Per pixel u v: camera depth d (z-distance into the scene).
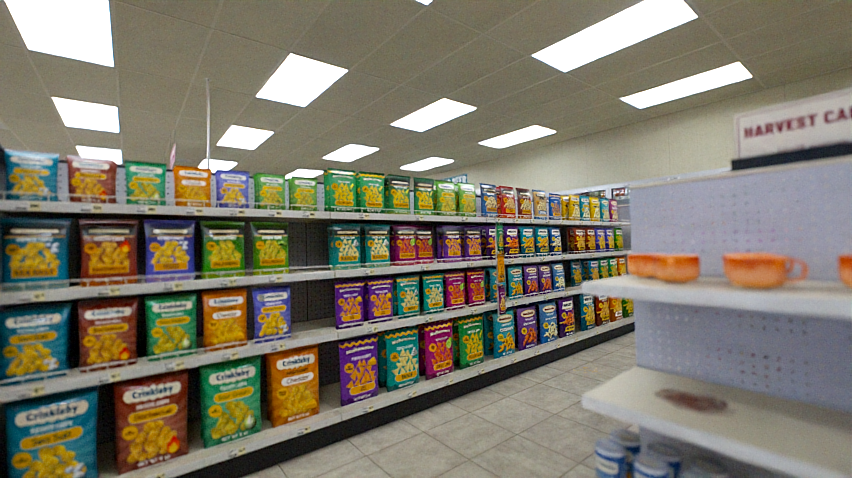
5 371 1.138
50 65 3.457
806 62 3.806
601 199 3.650
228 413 1.490
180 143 6.095
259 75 3.799
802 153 0.932
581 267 3.403
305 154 7.049
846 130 0.883
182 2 2.644
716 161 4.838
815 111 0.926
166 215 1.495
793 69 3.966
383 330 1.929
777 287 0.818
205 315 1.487
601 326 3.383
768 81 4.263
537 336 2.926
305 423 1.660
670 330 1.149
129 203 1.390
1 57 3.285
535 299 2.737
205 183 1.545
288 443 1.624
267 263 1.641
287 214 1.707
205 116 4.908
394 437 1.793
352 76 3.883
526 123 5.572
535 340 2.755
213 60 3.469
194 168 1.533
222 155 6.944
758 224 0.986
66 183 1.485
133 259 1.362
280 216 1.686
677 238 1.134
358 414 1.801
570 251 3.297
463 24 3.011
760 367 0.983
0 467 1.419
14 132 5.293
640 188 1.215
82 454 1.224
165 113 4.757
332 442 1.748
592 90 4.409
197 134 5.653
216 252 1.522
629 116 5.372
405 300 2.069
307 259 2.085
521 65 3.742
